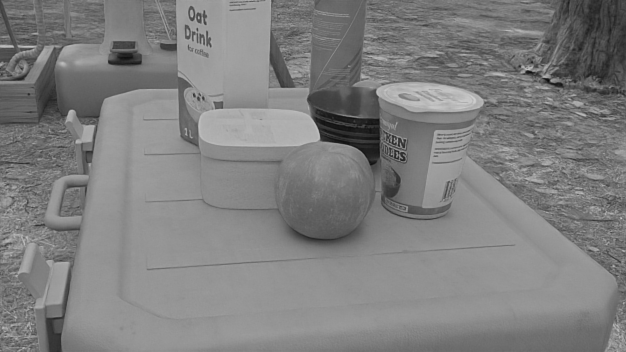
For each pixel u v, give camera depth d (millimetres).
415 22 4443
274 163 582
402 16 4657
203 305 455
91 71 2201
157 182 641
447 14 4851
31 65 2573
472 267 523
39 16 2251
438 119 546
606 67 3044
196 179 653
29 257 486
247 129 611
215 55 665
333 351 426
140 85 2253
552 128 2429
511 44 3912
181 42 707
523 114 2584
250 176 584
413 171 573
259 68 689
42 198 1666
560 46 3099
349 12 809
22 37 3342
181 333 413
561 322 463
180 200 605
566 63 3078
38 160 1883
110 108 822
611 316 485
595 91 2964
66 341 422
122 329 414
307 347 422
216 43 659
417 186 579
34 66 2332
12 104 2137
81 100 2230
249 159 575
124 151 697
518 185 1913
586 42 3046
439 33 4111
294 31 3908
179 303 455
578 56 3066
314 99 722
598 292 487
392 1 5308
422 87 608
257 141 583
